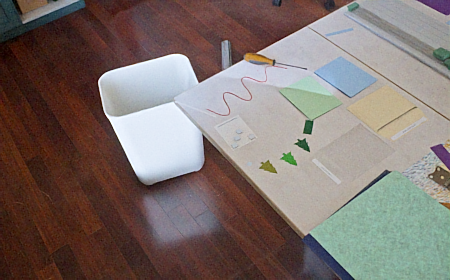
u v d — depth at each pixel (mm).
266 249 1941
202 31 2960
